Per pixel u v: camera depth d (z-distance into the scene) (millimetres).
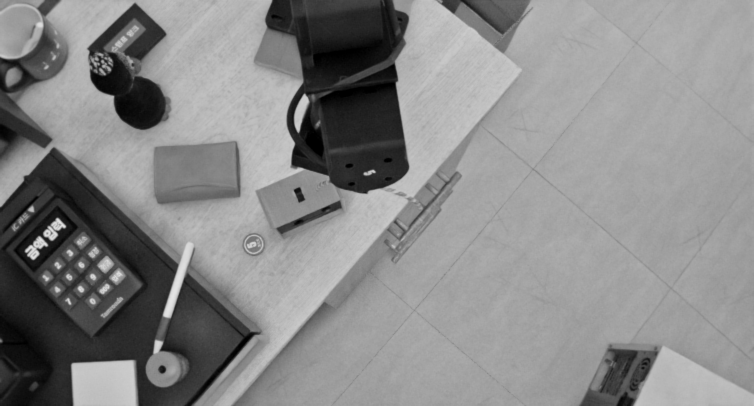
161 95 920
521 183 1715
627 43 1771
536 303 1670
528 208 1704
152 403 795
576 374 1644
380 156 506
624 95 1750
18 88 920
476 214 1702
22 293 814
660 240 1693
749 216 1703
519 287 1675
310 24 464
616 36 1774
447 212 1702
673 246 1691
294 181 833
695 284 1677
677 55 1768
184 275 813
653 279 1678
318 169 619
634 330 1660
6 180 937
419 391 1638
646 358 1395
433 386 1640
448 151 944
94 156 942
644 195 1710
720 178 1718
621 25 1779
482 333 1659
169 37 969
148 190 935
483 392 1638
